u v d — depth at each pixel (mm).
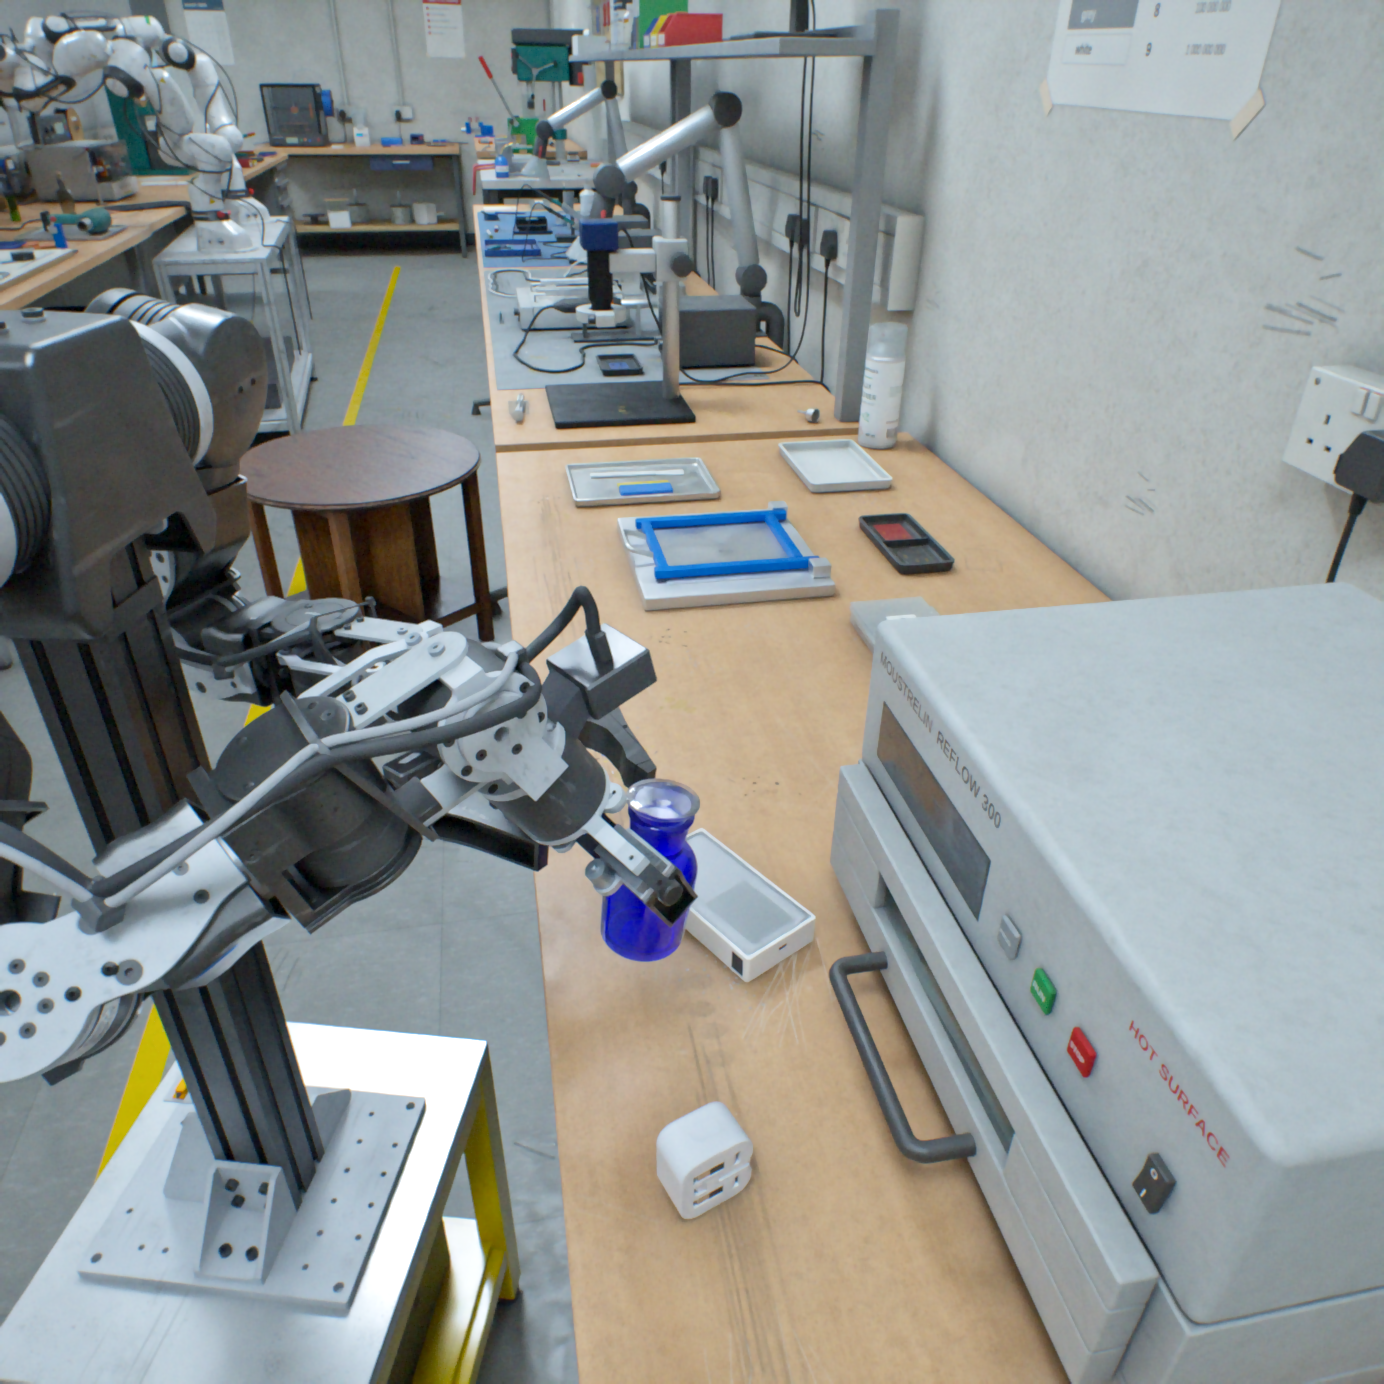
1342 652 670
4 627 550
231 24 7849
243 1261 864
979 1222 579
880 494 1571
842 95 2035
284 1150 875
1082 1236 454
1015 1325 531
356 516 2574
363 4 7941
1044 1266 494
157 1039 1654
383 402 4781
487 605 2755
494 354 2295
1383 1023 408
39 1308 845
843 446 1748
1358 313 882
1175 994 420
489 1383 1228
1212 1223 397
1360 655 667
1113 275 1218
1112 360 1236
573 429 1834
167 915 410
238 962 777
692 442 1822
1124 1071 449
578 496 1540
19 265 2832
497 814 629
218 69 7979
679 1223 576
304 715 458
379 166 7935
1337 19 876
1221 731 588
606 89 4001
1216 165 1034
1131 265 1183
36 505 513
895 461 1704
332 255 8419
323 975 1774
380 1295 857
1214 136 1033
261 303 6711
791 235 2192
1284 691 627
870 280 1763
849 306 1782
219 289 4766
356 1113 994
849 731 1007
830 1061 671
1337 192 892
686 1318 532
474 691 463
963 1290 546
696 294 2941
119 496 566
